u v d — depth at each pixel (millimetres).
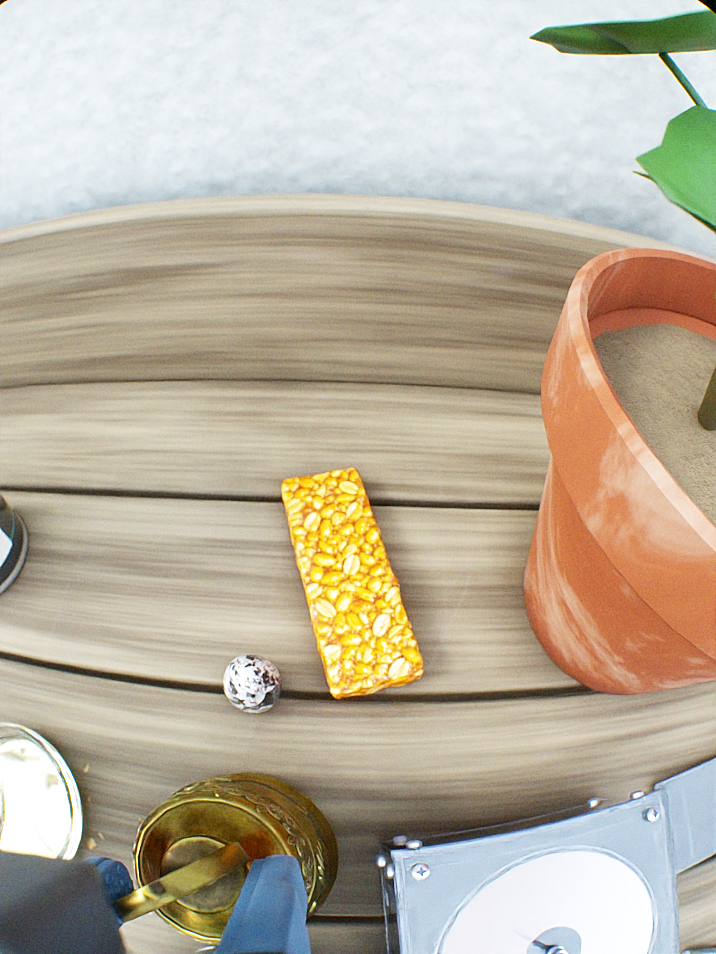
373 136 232
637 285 190
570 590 188
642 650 162
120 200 257
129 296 286
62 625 245
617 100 195
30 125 203
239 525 285
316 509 273
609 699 232
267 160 244
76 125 211
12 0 131
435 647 250
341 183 257
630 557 126
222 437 320
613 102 197
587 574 169
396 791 208
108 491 299
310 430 325
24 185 236
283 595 263
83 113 205
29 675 227
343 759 217
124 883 100
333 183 257
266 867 99
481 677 241
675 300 200
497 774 213
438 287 284
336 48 189
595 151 225
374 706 232
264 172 250
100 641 242
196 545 277
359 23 177
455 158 241
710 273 183
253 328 311
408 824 199
